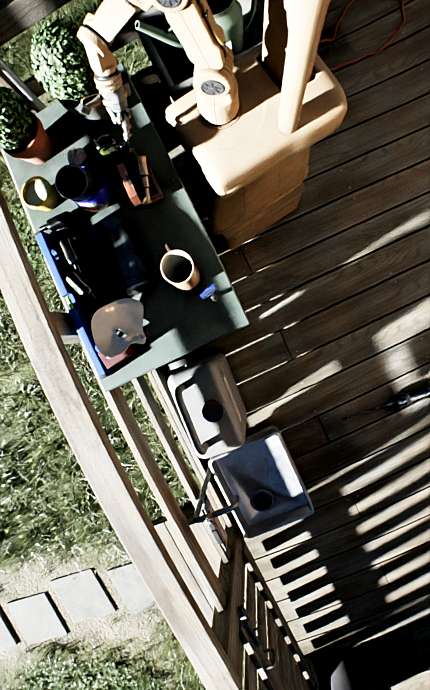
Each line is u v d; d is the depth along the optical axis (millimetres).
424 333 1604
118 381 995
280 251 1650
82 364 2259
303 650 1762
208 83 711
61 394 845
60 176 783
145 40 1247
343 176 1597
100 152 896
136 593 2360
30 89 1355
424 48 1514
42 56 697
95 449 845
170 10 536
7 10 1049
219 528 1294
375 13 1526
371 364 1639
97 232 975
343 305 1635
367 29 1534
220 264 947
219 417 1202
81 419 844
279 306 1666
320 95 844
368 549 1693
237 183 942
